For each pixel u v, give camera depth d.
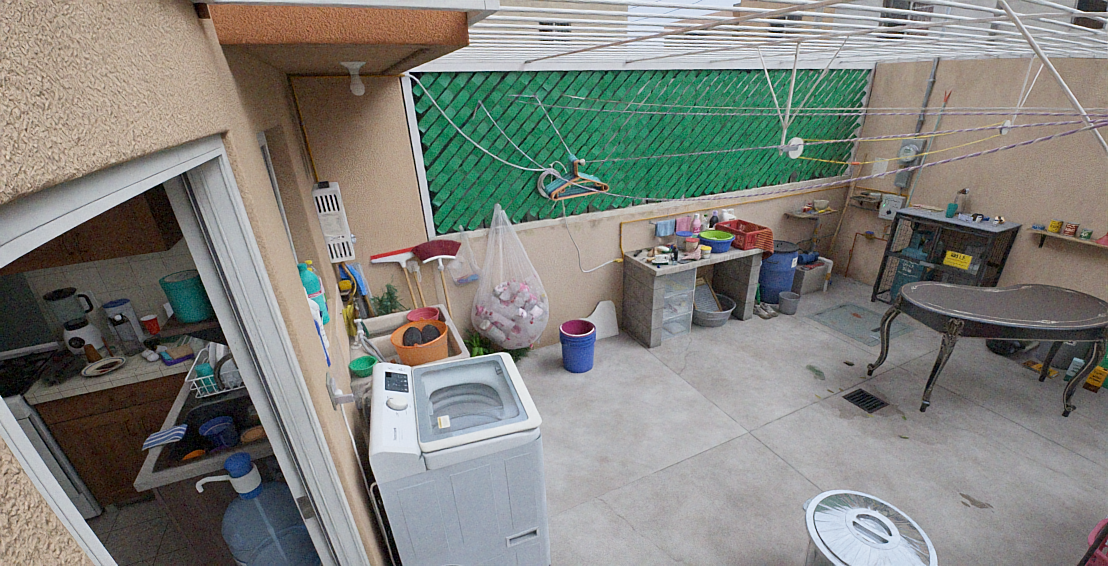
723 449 2.876
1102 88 3.166
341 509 1.444
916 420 3.060
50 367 2.267
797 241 5.115
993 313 2.823
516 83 3.158
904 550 1.666
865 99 4.735
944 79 4.107
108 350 2.397
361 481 1.782
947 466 2.676
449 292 3.506
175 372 2.359
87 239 2.213
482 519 1.863
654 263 3.771
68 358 2.304
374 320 2.820
